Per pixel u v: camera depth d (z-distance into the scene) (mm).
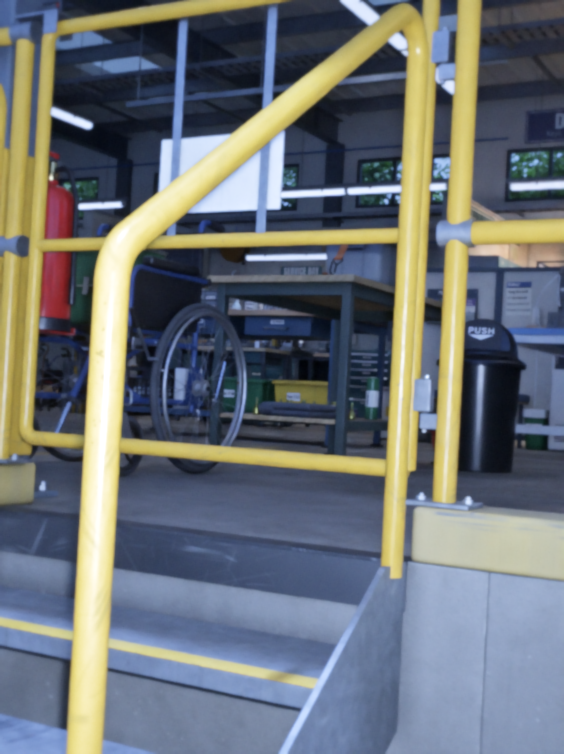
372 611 1777
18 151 2463
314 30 10737
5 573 2361
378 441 7344
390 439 1854
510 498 3467
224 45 11851
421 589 1894
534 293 8829
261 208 2178
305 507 2794
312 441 7613
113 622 2035
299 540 2121
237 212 14838
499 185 13025
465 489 3756
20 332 2621
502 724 1814
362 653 1747
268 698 1679
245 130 1358
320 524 2421
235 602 2076
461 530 1864
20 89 2466
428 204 1987
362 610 1744
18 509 2385
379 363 7365
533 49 11078
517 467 5514
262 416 4509
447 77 1975
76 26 2400
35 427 3773
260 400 7125
